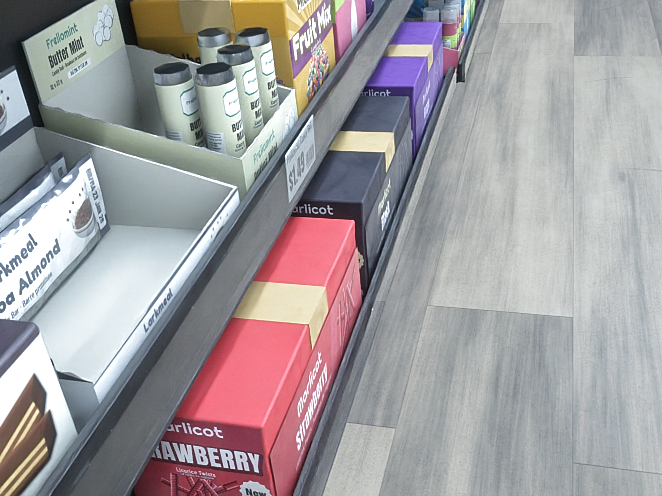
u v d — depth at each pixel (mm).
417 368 1161
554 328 1211
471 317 1251
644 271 1314
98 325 374
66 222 394
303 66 529
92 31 480
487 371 1143
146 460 313
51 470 276
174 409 336
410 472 998
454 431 1050
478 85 2070
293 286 619
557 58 2186
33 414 264
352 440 1052
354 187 750
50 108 436
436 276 1355
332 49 593
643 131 1756
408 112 934
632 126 1782
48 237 381
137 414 314
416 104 979
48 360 270
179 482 546
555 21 2460
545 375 1125
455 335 1217
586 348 1166
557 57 2193
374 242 785
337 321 659
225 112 423
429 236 1465
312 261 648
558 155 1695
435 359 1175
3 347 252
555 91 1991
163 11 513
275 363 543
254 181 445
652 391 1080
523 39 2344
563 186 1579
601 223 1451
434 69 1109
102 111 497
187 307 353
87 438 281
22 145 424
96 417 291
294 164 482
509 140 1777
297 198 484
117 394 299
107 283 403
